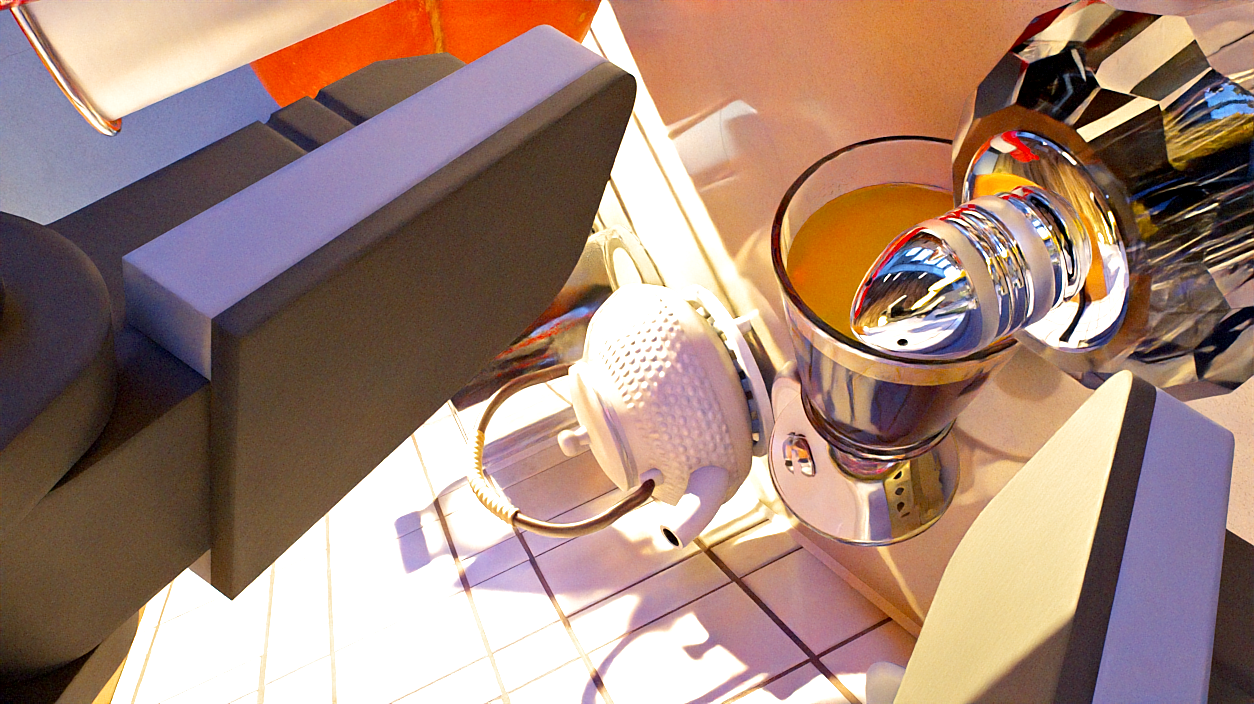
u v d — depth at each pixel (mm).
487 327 71
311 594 892
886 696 184
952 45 320
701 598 666
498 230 62
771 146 477
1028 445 376
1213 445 58
